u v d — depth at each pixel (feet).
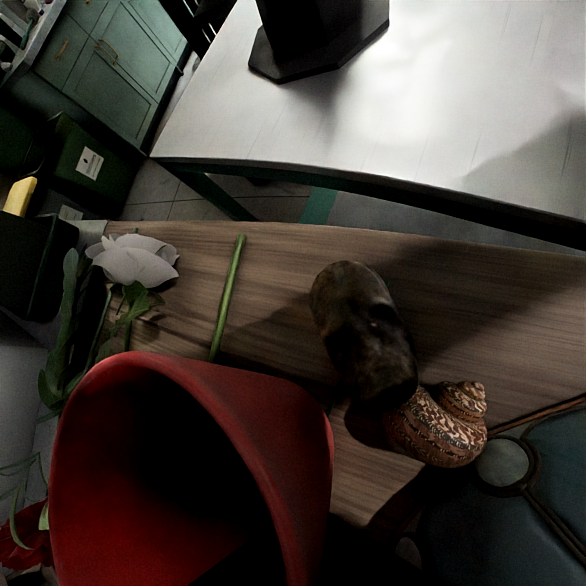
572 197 0.508
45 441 0.828
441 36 0.714
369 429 0.405
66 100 4.184
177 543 0.305
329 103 0.846
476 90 0.641
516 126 0.583
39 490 0.803
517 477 0.252
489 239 1.882
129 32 4.727
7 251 0.765
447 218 2.048
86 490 0.272
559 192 0.521
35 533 0.562
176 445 0.402
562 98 0.543
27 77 3.677
